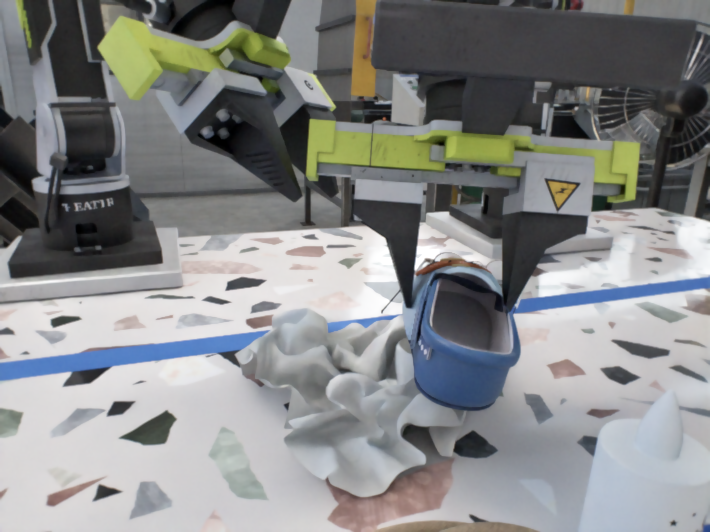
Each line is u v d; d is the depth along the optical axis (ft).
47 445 1.025
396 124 9.702
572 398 1.219
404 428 1.057
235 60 1.007
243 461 0.993
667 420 0.709
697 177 5.699
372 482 0.937
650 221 2.919
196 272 1.983
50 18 1.649
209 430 1.079
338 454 0.977
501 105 0.863
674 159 5.198
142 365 1.322
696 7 37.517
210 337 1.475
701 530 0.717
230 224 13.393
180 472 0.961
